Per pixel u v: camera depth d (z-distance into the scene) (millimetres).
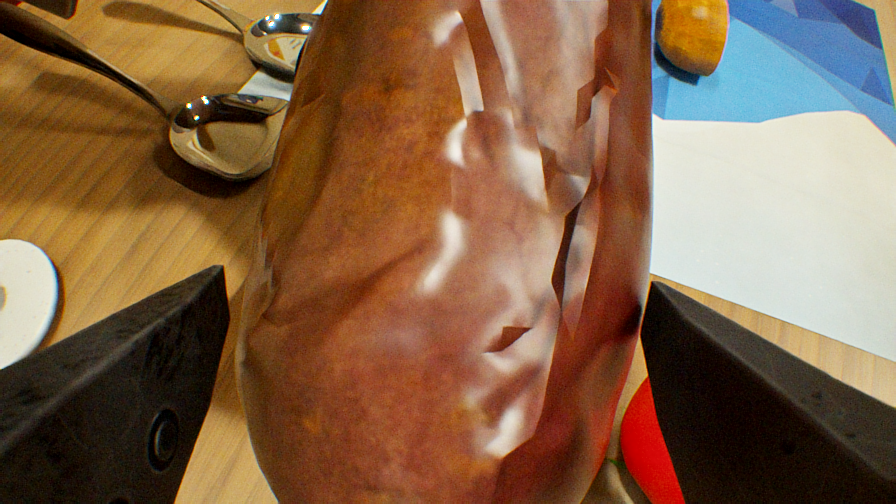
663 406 94
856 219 320
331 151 95
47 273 260
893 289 294
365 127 92
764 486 68
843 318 282
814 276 296
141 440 73
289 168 102
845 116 370
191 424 87
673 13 345
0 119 330
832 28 432
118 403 67
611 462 240
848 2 462
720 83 376
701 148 341
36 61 361
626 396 256
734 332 83
